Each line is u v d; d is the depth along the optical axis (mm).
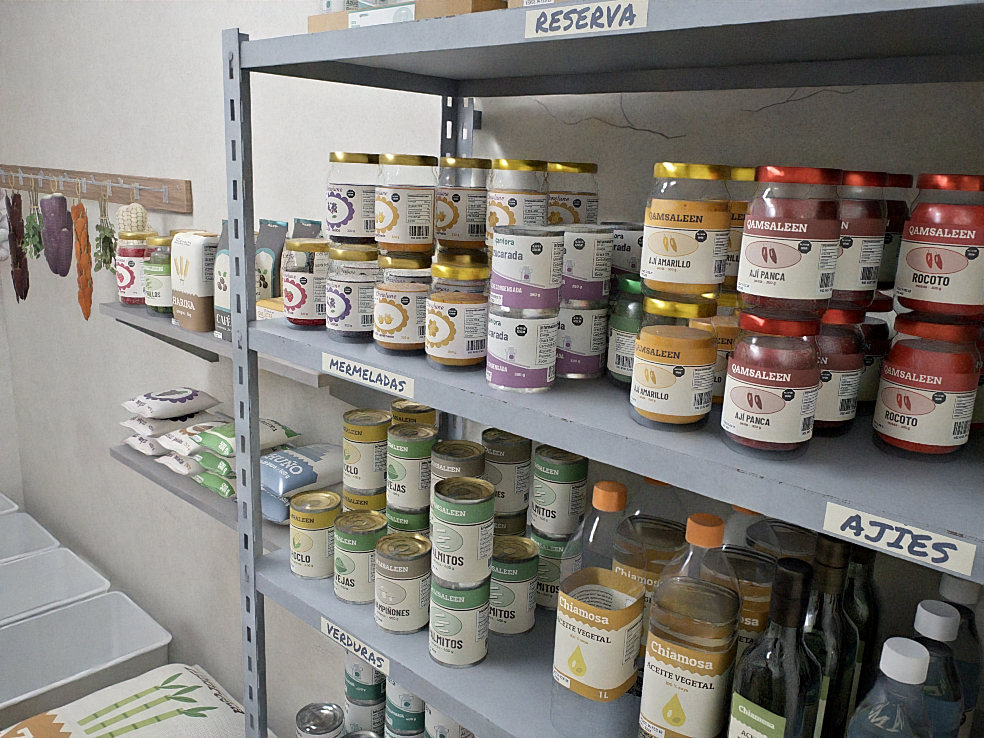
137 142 2199
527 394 836
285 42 960
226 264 1484
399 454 1143
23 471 3256
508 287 818
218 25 1854
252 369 1169
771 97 1036
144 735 1799
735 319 822
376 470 1215
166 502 2409
